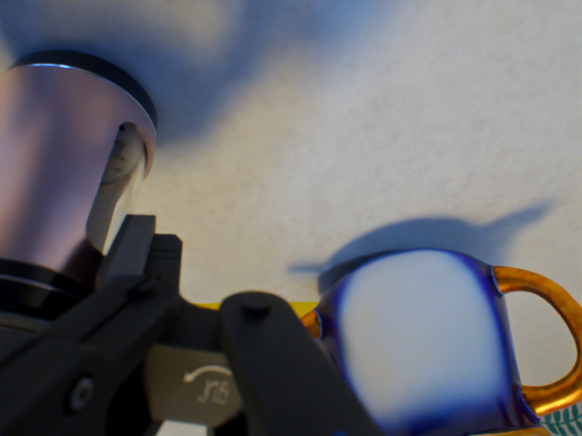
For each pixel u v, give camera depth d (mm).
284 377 53
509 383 198
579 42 172
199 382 64
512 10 156
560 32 166
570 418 600
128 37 138
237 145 179
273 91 163
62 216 95
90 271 95
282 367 55
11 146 99
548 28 164
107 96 127
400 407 187
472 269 222
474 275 221
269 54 152
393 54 161
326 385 53
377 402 194
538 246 289
